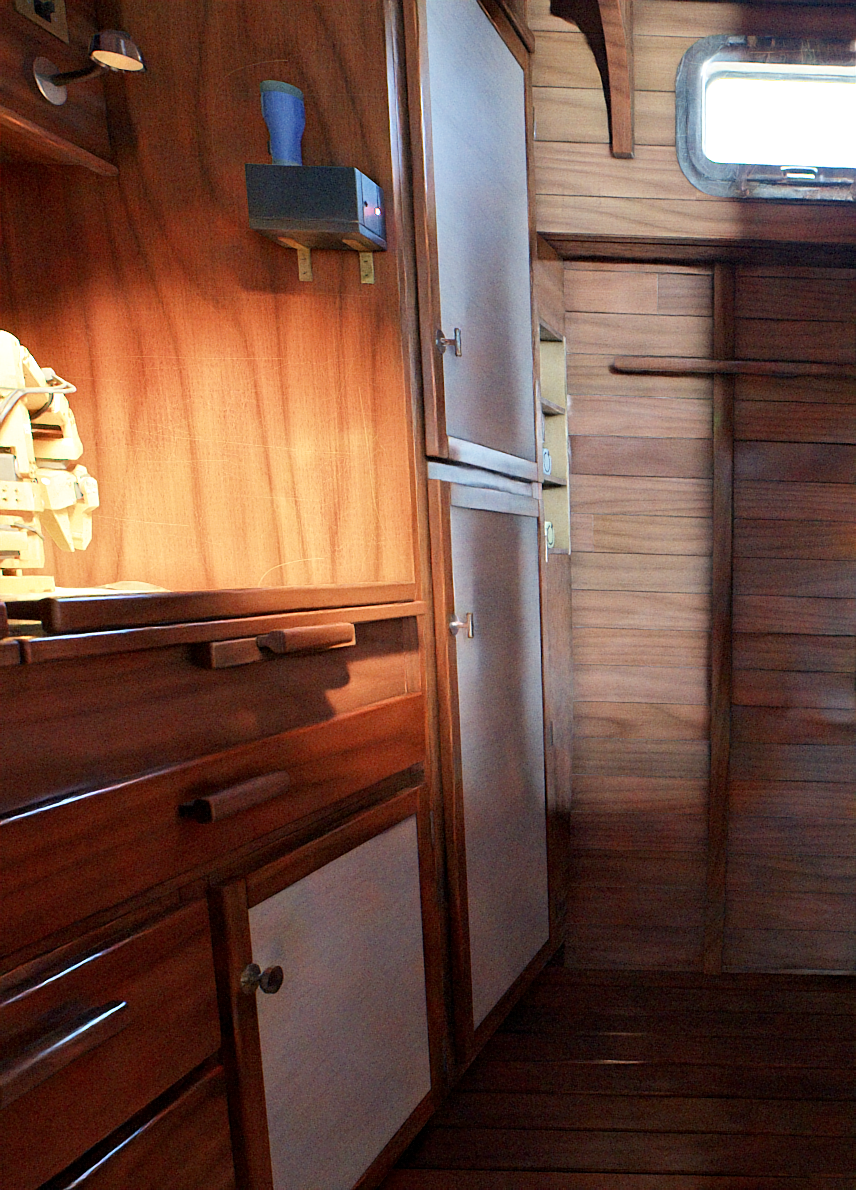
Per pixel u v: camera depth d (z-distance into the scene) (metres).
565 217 1.867
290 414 1.339
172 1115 0.882
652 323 2.059
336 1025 1.175
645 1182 1.456
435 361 1.380
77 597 0.752
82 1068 0.775
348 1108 1.211
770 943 2.207
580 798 2.214
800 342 2.068
